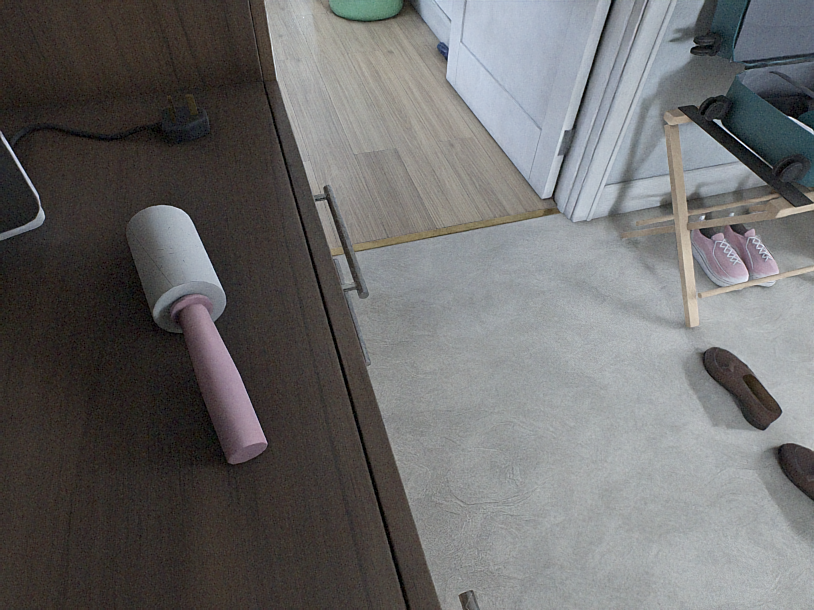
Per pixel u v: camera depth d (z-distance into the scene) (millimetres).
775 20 1369
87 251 486
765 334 1644
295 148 604
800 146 1256
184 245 424
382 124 2323
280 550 328
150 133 611
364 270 1750
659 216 1993
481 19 2152
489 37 2125
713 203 2058
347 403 396
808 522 1273
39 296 450
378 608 310
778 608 1150
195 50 647
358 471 363
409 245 1836
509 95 2074
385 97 2472
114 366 408
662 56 1533
